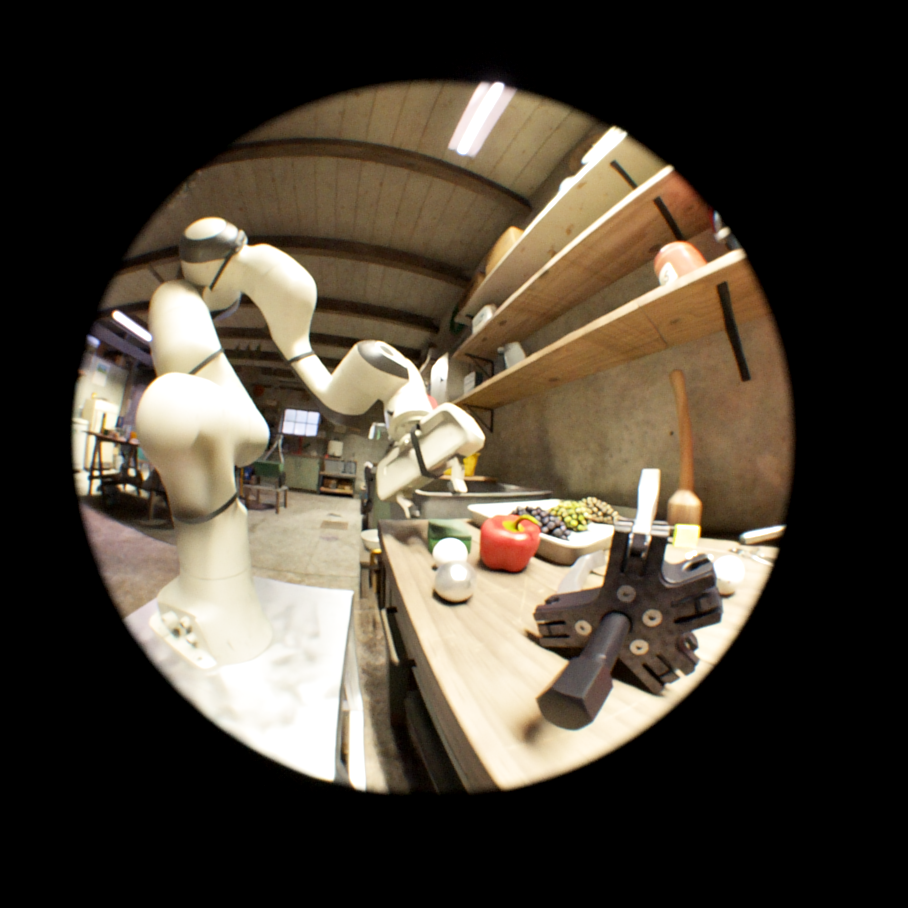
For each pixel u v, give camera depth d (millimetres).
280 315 276
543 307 721
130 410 2558
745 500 155
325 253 1259
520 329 901
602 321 369
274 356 3243
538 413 876
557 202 426
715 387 241
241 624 157
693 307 201
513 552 223
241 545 199
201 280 174
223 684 79
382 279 1809
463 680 81
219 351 206
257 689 100
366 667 577
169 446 104
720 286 119
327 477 4816
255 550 1332
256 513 2205
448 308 2236
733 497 185
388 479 343
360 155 522
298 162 520
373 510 1551
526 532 231
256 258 219
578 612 92
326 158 551
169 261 688
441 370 1630
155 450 95
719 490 221
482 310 1059
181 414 111
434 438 303
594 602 86
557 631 98
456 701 65
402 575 221
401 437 370
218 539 165
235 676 101
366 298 2095
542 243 634
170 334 136
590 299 598
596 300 573
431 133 466
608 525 403
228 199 563
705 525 237
